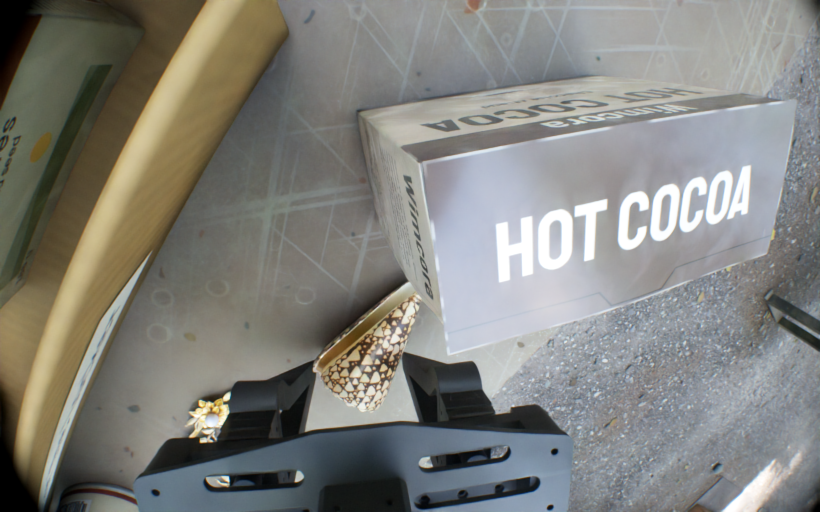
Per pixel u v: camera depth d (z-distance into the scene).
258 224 0.201
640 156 0.105
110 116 0.159
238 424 0.148
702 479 2.792
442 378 0.173
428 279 0.125
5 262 0.137
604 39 0.210
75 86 0.121
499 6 0.190
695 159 0.111
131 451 0.235
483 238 0.102
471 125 0.122
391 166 0.129
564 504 0.144
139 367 0.214
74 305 0.069
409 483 0.131
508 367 0.291
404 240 0.143
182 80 0.060
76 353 0.092
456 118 0.136
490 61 0.199
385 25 0.180
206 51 0.060
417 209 0.108
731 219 0.126
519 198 0.100
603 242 0.113
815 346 1.922
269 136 0.186
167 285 0.201
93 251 0.066
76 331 0.078
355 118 0.193
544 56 0.206
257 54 0.113
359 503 0.118
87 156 0.162
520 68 0.205
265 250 0.208
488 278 0.108
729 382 2.267
